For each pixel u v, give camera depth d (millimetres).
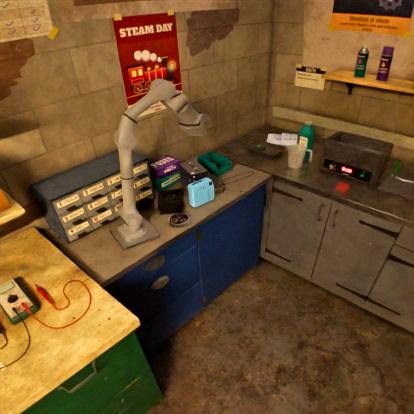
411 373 1549
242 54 1840
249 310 1966
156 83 1027
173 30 1422
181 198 1559
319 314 1913
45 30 1038
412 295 1555
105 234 1349
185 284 1607
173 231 1349
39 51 1059
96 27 1165
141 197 1494
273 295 2056
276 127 2308
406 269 1506
